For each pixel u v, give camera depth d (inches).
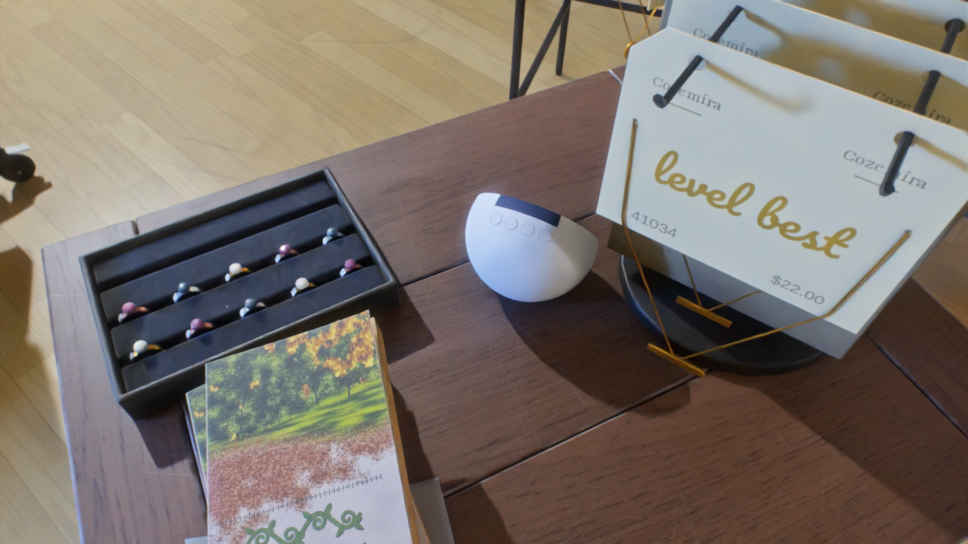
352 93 72.33
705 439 17.88
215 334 18.60
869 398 18.64
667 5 14.04
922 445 17.83
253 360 15.99
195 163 65.72
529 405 18.43
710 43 8.94
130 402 17.35
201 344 18.40
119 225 22.20
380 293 19.37
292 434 14.86
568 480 17.18
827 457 17.61
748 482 17.19
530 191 23.28
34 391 50.87
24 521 45.11
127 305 18.66
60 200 62.64
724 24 9.60
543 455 17.58
